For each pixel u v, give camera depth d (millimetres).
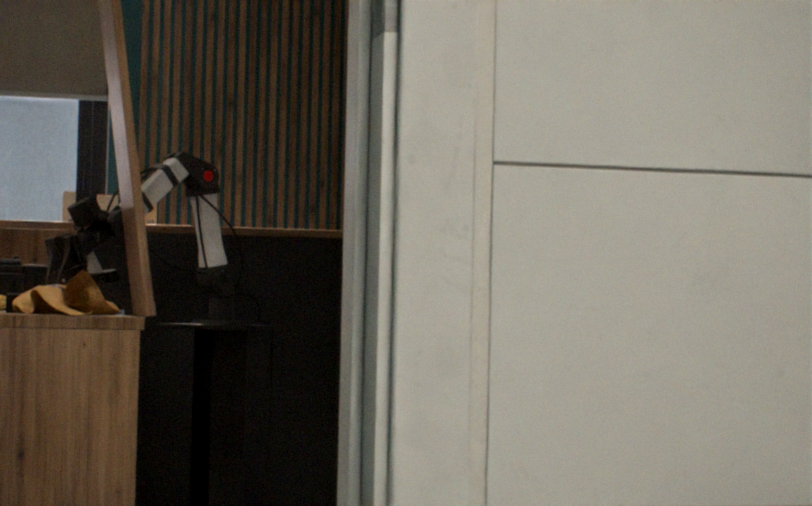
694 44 1628
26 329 3966
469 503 1561
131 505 4005
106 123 9328
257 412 6497
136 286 4168
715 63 1632
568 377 1584
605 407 1591
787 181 1644
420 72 1554
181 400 6432
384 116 1557
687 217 1619
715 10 1634
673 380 1608
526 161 1584
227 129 9352
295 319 6546
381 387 1546
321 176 9463
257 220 9369
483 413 1568
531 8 1591
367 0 1609
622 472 1592
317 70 9484
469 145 1561
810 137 1652
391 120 1559
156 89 9272
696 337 1615
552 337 1582
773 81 1645
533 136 1586
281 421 6517
